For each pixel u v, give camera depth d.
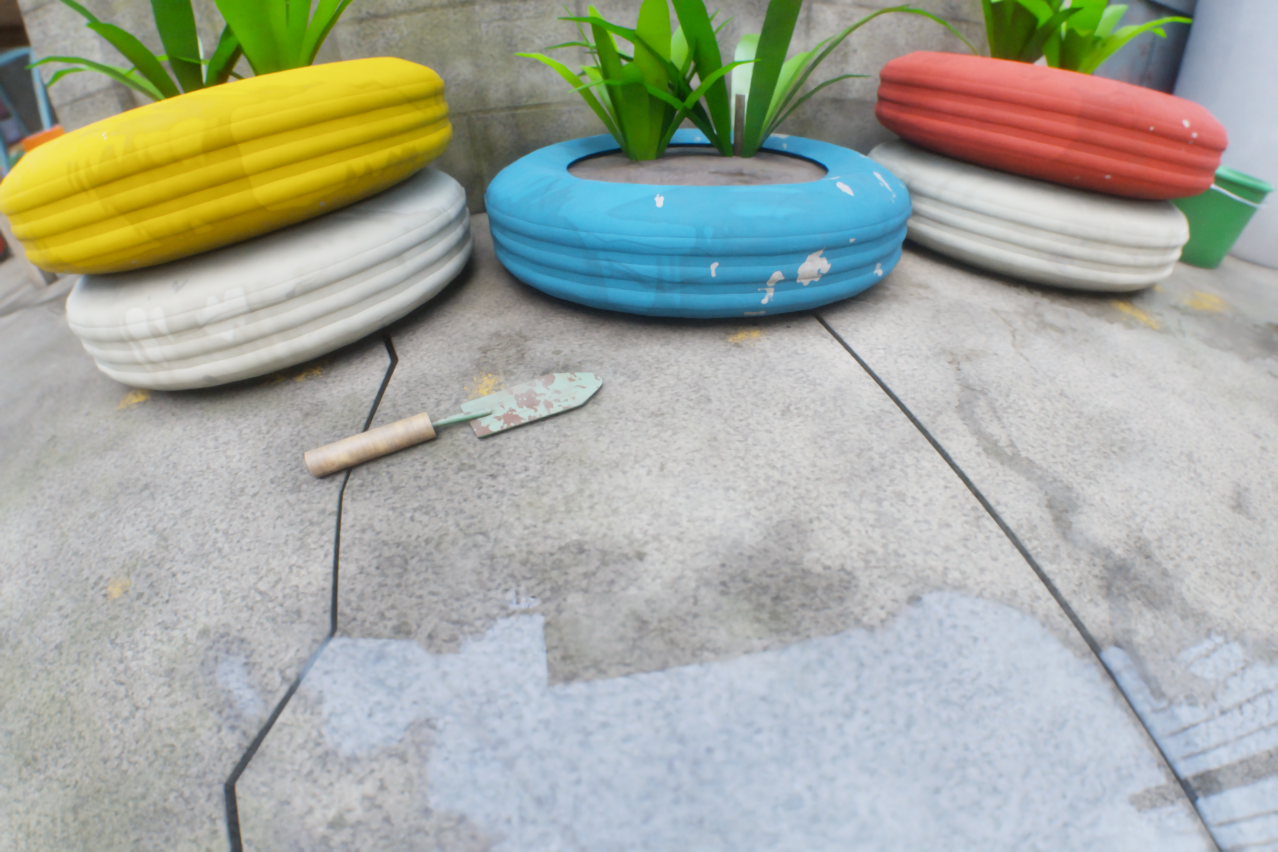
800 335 0.545
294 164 0.383
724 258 0.473
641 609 0.297
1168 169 0.462
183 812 0.177
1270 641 0.218
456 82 0.780
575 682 0.260
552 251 0.523
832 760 0.218
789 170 0.628
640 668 0.267
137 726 0.211
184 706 0.228
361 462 0.396
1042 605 0.276
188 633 0.268
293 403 0.474
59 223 0.308
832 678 0.255
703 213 0.460
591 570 0.321
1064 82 0.460
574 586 0.312
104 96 0.616
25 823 0.143
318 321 0.475
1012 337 0.539
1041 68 0.480
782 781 0.212
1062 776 0.190
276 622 0.282
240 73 0.674
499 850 0.186
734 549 0.331
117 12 0.529
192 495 0.371
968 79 0.528
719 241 0.459
